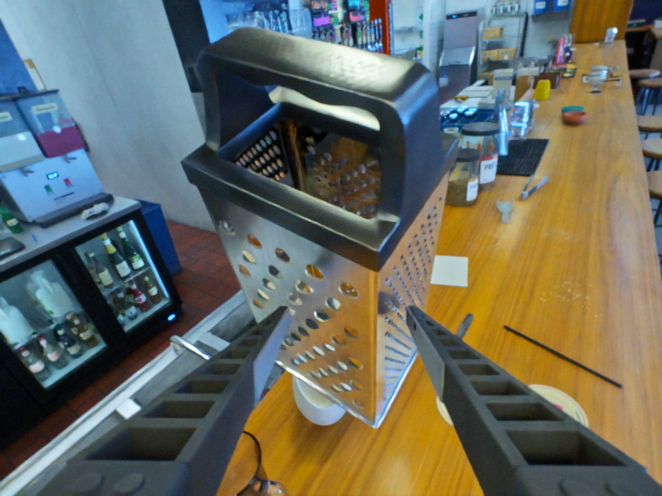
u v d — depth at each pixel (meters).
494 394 0.098
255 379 0.113
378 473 0.508
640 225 0.951
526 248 0.926
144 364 2.210
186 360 1.216
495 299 0.780
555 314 0.721
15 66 1.975
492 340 0.685
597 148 1.453
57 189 1.984
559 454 0.077
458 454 0.517
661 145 2.195
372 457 0.528
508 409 0.087
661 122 2.553
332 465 0.525
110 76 3.248
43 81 3.990
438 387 0.115
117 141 3.774
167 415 0.090
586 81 2.505
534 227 1.007
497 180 1.308
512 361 0.639
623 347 0.636
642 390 0.564
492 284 0.823
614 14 4.252
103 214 1.942
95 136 3.982
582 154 1.419
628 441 0.503
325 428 0.575
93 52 3.203
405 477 0.499
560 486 0.060
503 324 0.716
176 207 3.805
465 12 6.069
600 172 1.258
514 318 0.726
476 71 6.598
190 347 0.906
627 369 0.598
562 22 5.842
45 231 1.839
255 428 0.591
